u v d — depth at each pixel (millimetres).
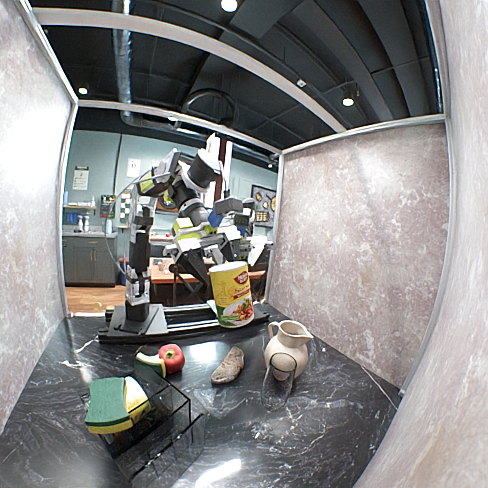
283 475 210
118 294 2627
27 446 110
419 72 827
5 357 176
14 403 158
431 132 304
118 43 847
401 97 1420
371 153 522
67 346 421
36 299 358
